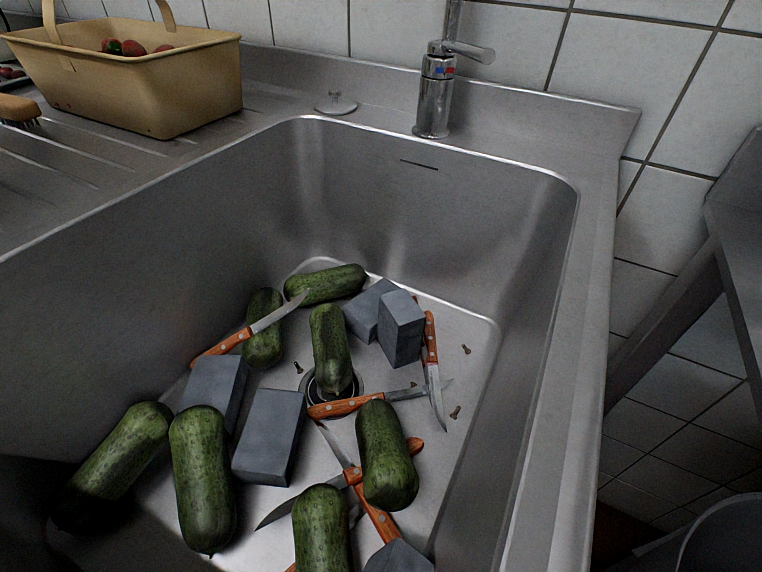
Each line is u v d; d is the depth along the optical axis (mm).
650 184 482
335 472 427
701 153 436
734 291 327
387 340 520
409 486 341
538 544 162
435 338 562
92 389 394
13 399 327
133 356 429
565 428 202
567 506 173
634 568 484
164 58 420
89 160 430
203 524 339
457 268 583
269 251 597
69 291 344
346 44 558
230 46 492
